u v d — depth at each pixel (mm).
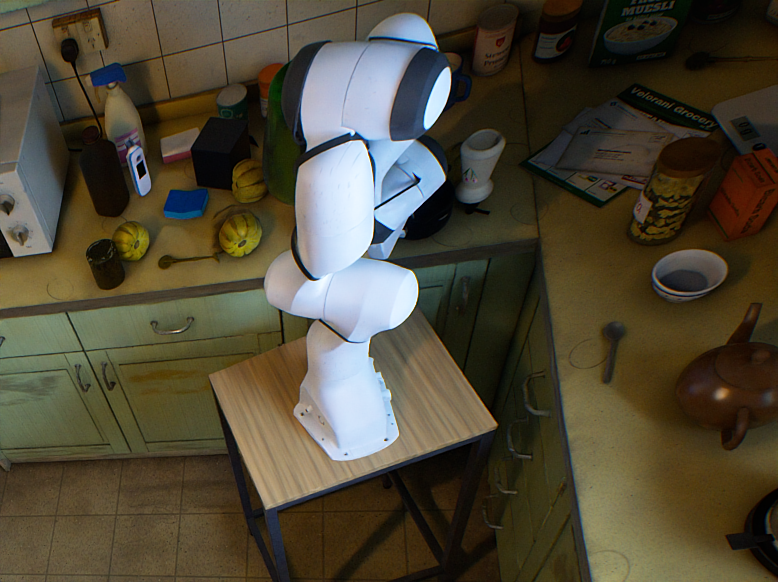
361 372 1486
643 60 1724
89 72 2055
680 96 1661
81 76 2067
